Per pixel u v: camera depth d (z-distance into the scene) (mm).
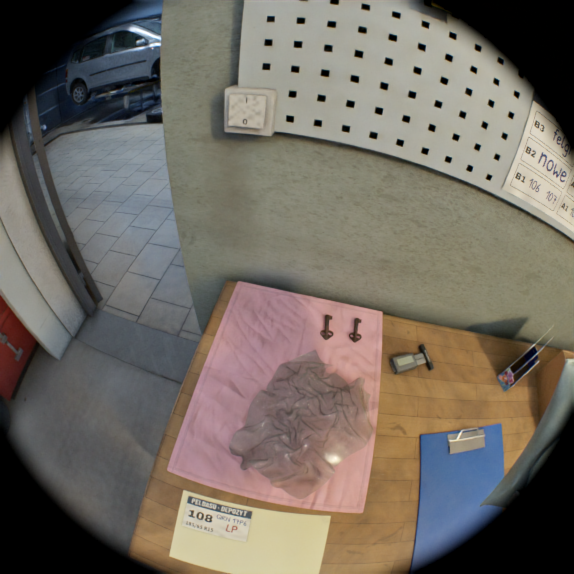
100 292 1633
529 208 330
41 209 938
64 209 2232
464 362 529
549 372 441
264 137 399
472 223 413
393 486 362
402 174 393
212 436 410
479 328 596
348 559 269
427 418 447
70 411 1094
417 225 450
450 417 445
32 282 1005
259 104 323
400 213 443
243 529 306
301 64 287
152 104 5374
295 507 340
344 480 373
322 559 272
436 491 343
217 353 513
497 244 424
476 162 318
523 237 392
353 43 250
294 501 347
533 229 371
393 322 591
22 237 875
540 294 465
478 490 327
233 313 575
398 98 292
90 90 3899
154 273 1781
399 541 285
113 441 1055
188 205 524
